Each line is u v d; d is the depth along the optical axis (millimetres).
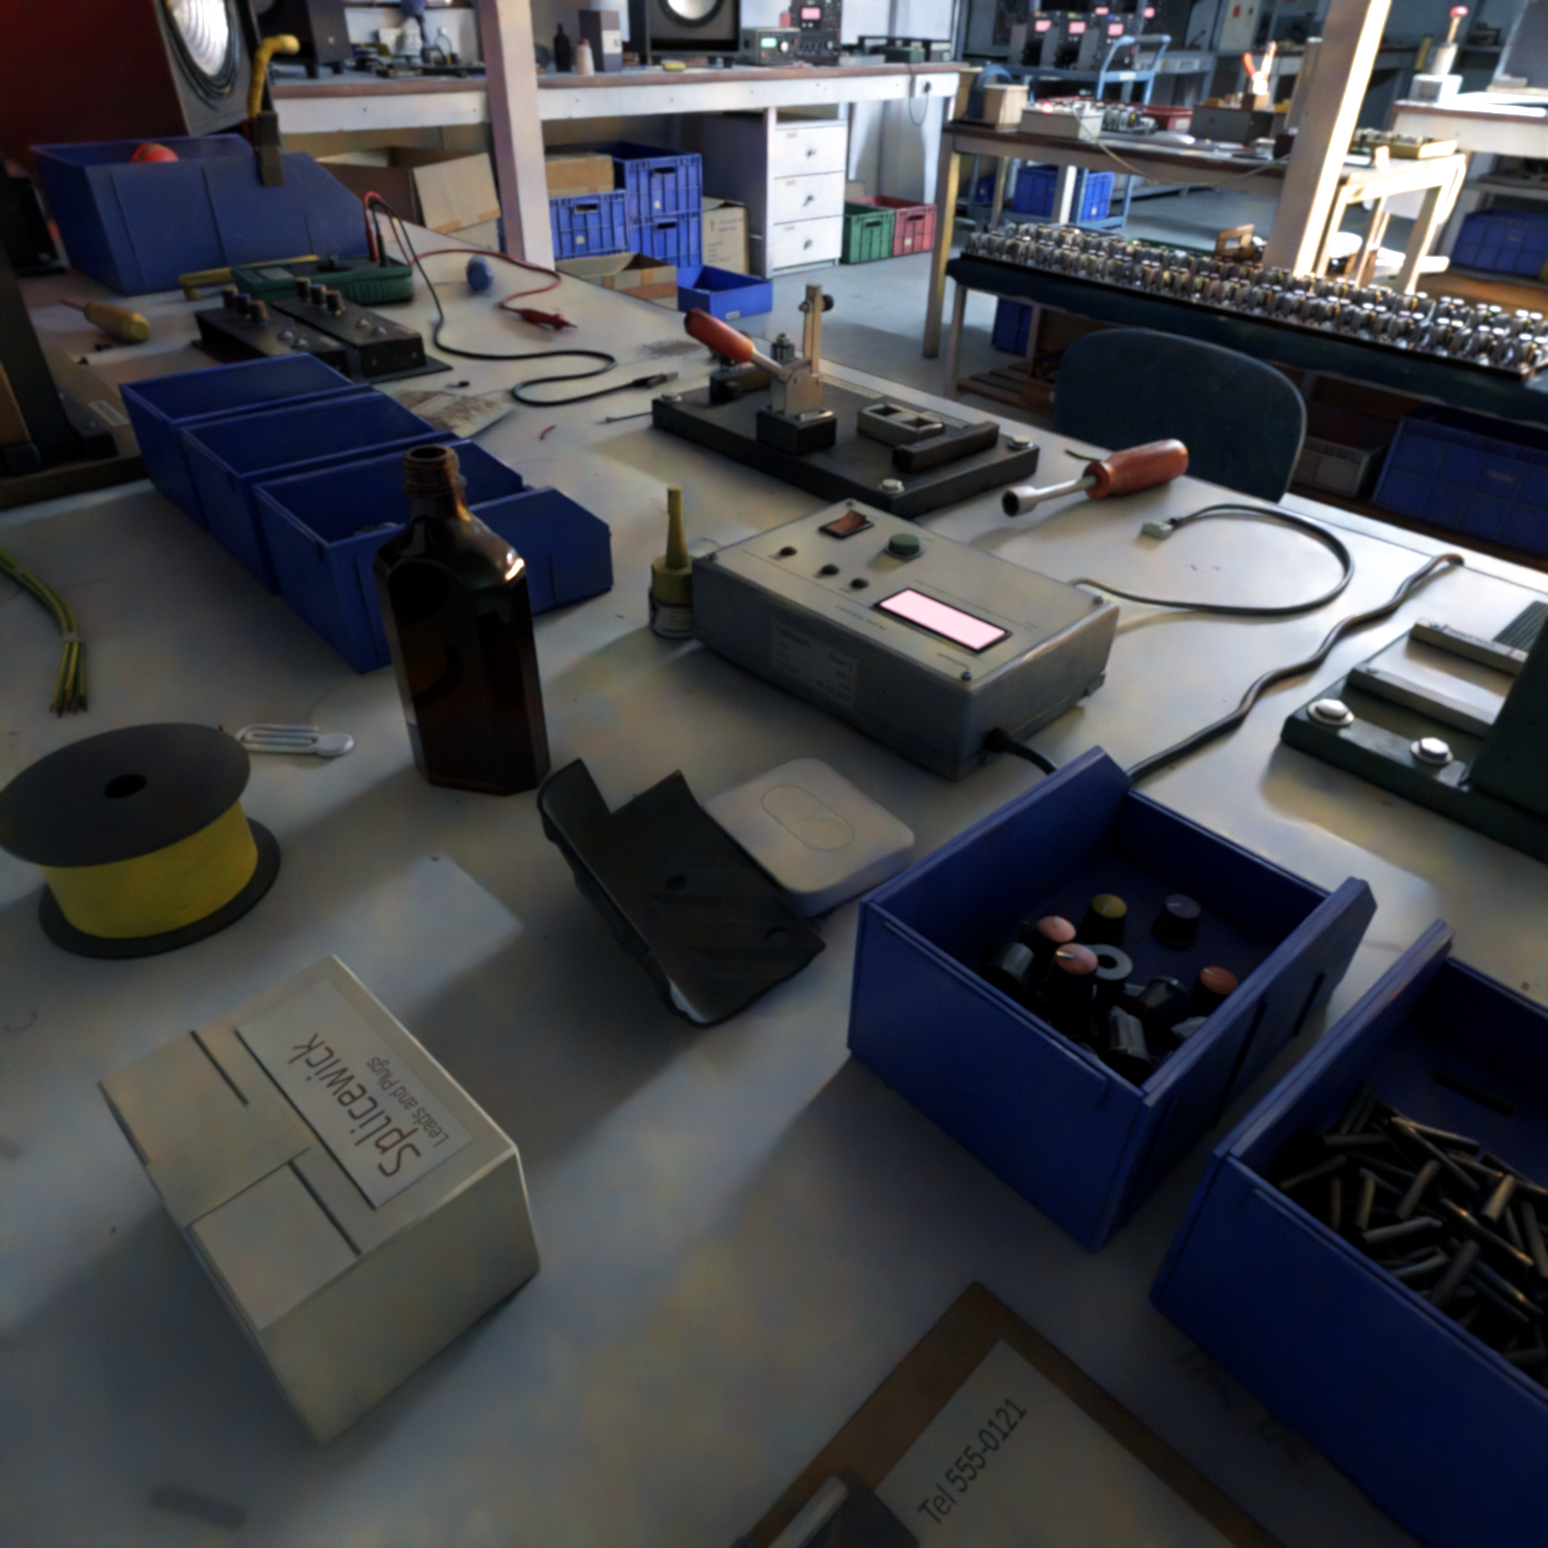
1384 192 3026
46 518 737
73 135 1475
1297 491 2698
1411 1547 266
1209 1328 295
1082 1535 263
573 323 1181
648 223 4613
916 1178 345
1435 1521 258
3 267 704
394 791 501
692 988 403
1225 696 585
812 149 4926
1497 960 429
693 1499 271
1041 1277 319
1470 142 4124
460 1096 294
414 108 3713
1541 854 476
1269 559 728
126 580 666
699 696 573
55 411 758
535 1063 378
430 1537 263
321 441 727
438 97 3748
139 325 1066
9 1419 282
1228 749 544
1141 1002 371
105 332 1109
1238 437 1363
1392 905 453
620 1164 346
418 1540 262
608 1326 305
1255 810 504
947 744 500
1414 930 442
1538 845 475
